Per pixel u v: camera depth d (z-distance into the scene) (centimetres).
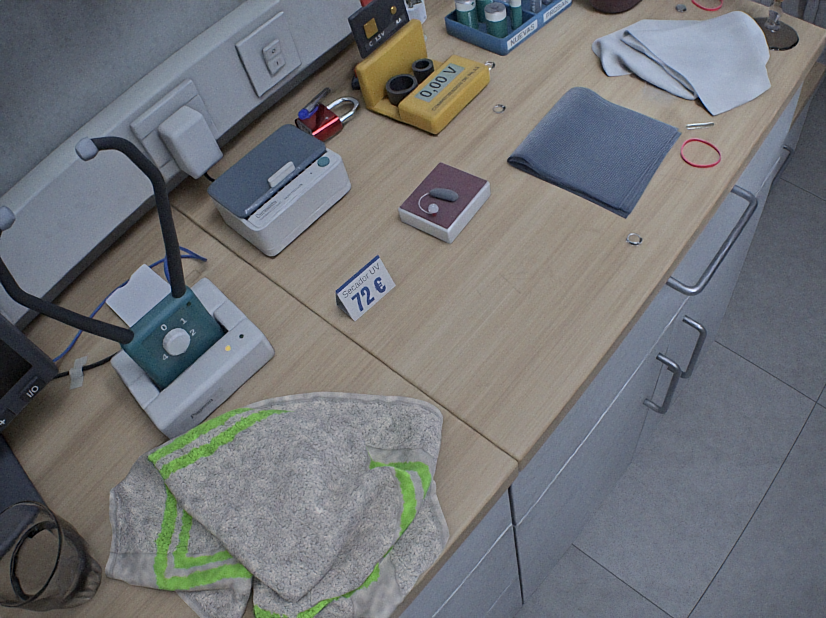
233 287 66.2
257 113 80.1
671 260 58.1
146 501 53.9
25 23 52.8
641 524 131.0
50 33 55.2
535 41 78.6
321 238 67.3
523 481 62.1
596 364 54.4
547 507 79.8
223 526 47.5
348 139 74.8
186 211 73.7
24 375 53.6
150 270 68.9
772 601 116.6
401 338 59.2
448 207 63.4
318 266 65.4
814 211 162.7
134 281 68.5
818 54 72.1
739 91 67.4
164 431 54.9
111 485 56.7
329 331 61.1
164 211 47.5
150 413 55.3
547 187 65.3
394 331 59.7
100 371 63.9
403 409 54.0
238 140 78.8
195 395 55.5
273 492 47.8
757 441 134.6
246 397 59.0
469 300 59.9
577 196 64.0
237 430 52.1
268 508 47.2
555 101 72.0
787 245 158.9
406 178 69.6
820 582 116.0
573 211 63.1
